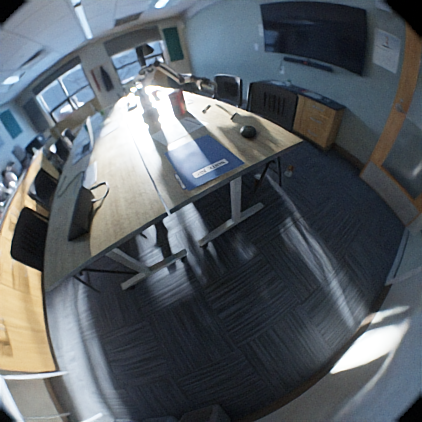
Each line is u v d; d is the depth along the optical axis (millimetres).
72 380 586
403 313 286
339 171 1379
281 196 1334
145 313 986
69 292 1131
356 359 369
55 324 930
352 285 795
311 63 1000
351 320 660
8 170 1083
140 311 997
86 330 915
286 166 1525
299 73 1299
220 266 1105
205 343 827
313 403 291
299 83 1418
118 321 961
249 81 2141
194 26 1850
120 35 1694
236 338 817
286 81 1424
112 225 512
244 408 498
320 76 1086
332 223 1098
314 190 1306
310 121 1439
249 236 1190
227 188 1481
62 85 1909
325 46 684
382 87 499
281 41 1048
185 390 635
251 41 1417
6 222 860
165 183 574
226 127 737
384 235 885
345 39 425
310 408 267
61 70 1559
